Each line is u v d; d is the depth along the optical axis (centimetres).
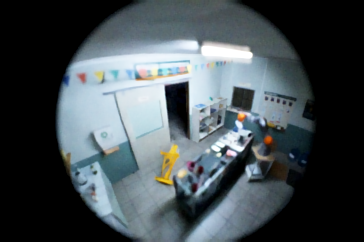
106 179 221.5
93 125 194.0
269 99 313.0
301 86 242.0
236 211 200.5
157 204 219.3
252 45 109.2
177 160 325.8
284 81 270.1
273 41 70.8
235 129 278.0
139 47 112.1
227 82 398.2
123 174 270.2
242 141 225.5
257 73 315.4
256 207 201.8
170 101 601.3
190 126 383.4
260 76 312.1
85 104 175.1
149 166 308.4
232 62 359.4
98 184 171.0
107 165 235.1
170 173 267.7
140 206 214.4
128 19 35.3
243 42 94.8
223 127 475.5
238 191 237.2
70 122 165.8
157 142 304.5
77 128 176.4
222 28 54.2
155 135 292.3
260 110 343.3
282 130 299.3
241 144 228.2
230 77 383.4
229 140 253.7
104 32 44.4
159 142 309.2
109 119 210.6
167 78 265.9
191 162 189.9
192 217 185.8
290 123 289.9
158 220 191.9
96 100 185.2
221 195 232.5
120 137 237.1
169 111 641.7
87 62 156.7
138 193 239.6
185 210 200.2
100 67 172.5
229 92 405.7
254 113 362.9
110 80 190.1
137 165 290.8
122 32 50.9
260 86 321.8
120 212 180.9
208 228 178.2
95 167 202.8
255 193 228.7
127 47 102.6
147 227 179.7
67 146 170.4
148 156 299.7
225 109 439.6
